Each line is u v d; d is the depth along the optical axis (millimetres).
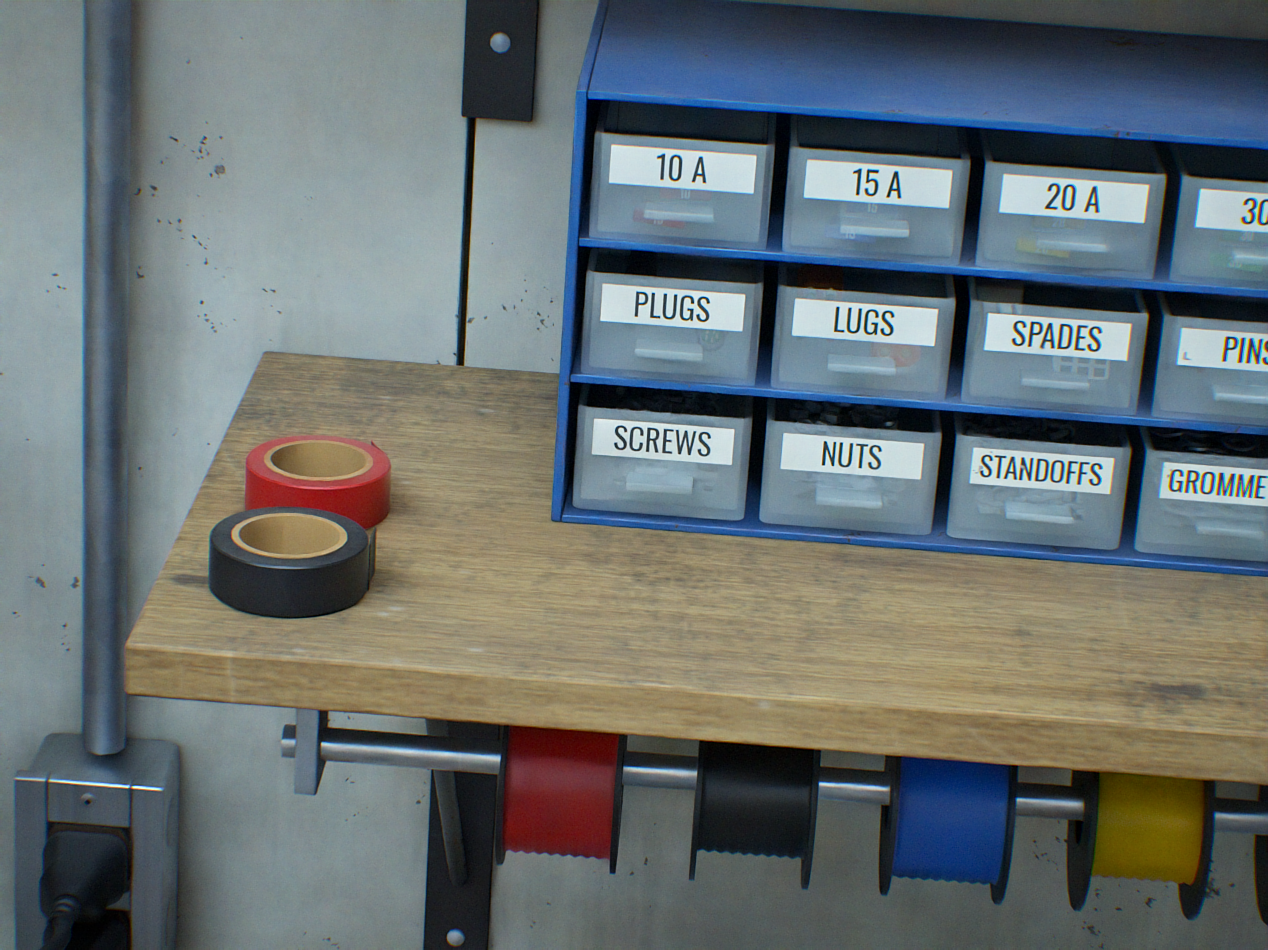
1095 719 1038
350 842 1394
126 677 1048
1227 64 1196
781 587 1120
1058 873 1383
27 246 1302
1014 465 1147
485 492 1184
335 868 1399
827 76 1141
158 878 1347
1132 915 1389
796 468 1151
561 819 1128
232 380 1319
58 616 1362
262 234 1296
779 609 1103
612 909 1400
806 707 1040
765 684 1046
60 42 1271
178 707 1375
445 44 1264
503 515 1164
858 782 1144
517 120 1269
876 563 1145
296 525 1104
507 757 1125
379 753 1147
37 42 1271
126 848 1341
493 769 1148
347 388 1276
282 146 1282
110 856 1325
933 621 1101
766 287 1246
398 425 1242
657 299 1131
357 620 1072
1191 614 1121
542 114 1272
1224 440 1230
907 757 1130
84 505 1316
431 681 1043
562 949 1408
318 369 1294
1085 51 1200
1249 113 1131
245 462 1196
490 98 1266
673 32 1187
